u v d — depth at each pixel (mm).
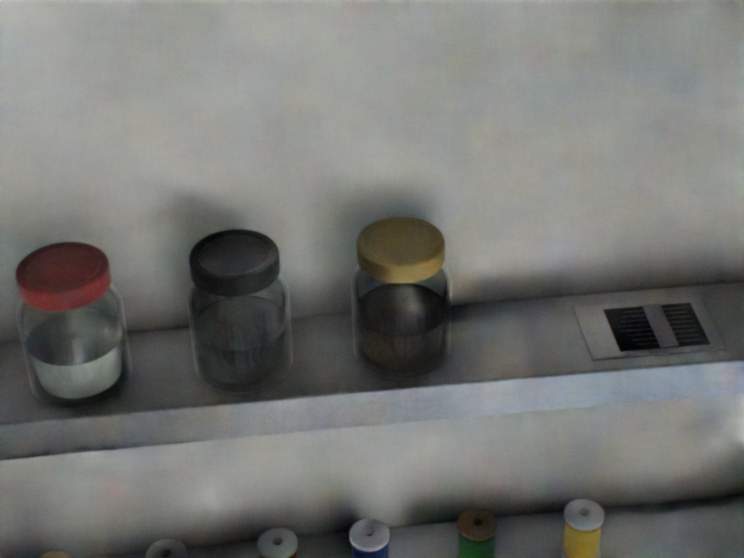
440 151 871
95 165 848
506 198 896
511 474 1036
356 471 1016
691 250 938
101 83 818
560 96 859
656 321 915
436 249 839
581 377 865
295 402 849
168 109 832
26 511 1000
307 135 853
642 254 935
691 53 853
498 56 838
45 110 824
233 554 1028
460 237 910
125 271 894
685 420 1025
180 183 862
